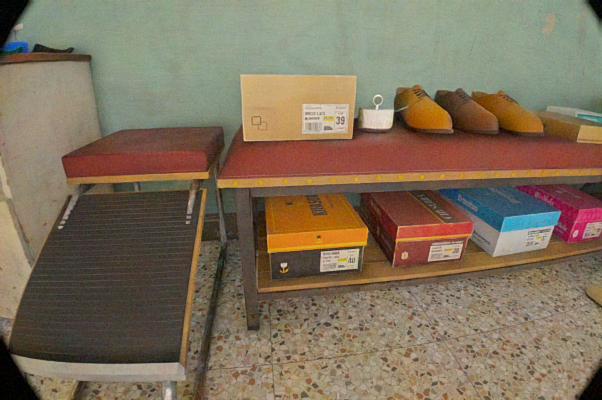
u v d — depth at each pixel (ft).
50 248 1.573
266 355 2.048
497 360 1.965
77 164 1.862
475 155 1.948
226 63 2.775
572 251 2.597
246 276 2.060
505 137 2.164
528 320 2.305
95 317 1.341
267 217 2.322
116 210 1.816
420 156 1.889
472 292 2.672
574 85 3.408
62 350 1.203
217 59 2.749
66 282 1.445
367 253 2.602
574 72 3.337
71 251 1.574
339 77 1.787
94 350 1.234
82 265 1.526
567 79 3.361
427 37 2.950
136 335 1.305
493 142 2.044
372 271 2.364
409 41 2.942
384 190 1.970
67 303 1.368
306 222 2.254
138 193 1.931
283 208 2.481
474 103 2.340
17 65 1.603
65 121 2.217
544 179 2.154
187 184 3.171
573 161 2.081
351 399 1.746
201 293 2.629
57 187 2.110
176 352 1.276
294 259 2.200
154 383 1.784
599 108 3.604
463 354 2.036
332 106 1.846
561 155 2.069
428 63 3.057
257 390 1.793
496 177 1.981
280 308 2.486
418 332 2.249
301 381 1.863
